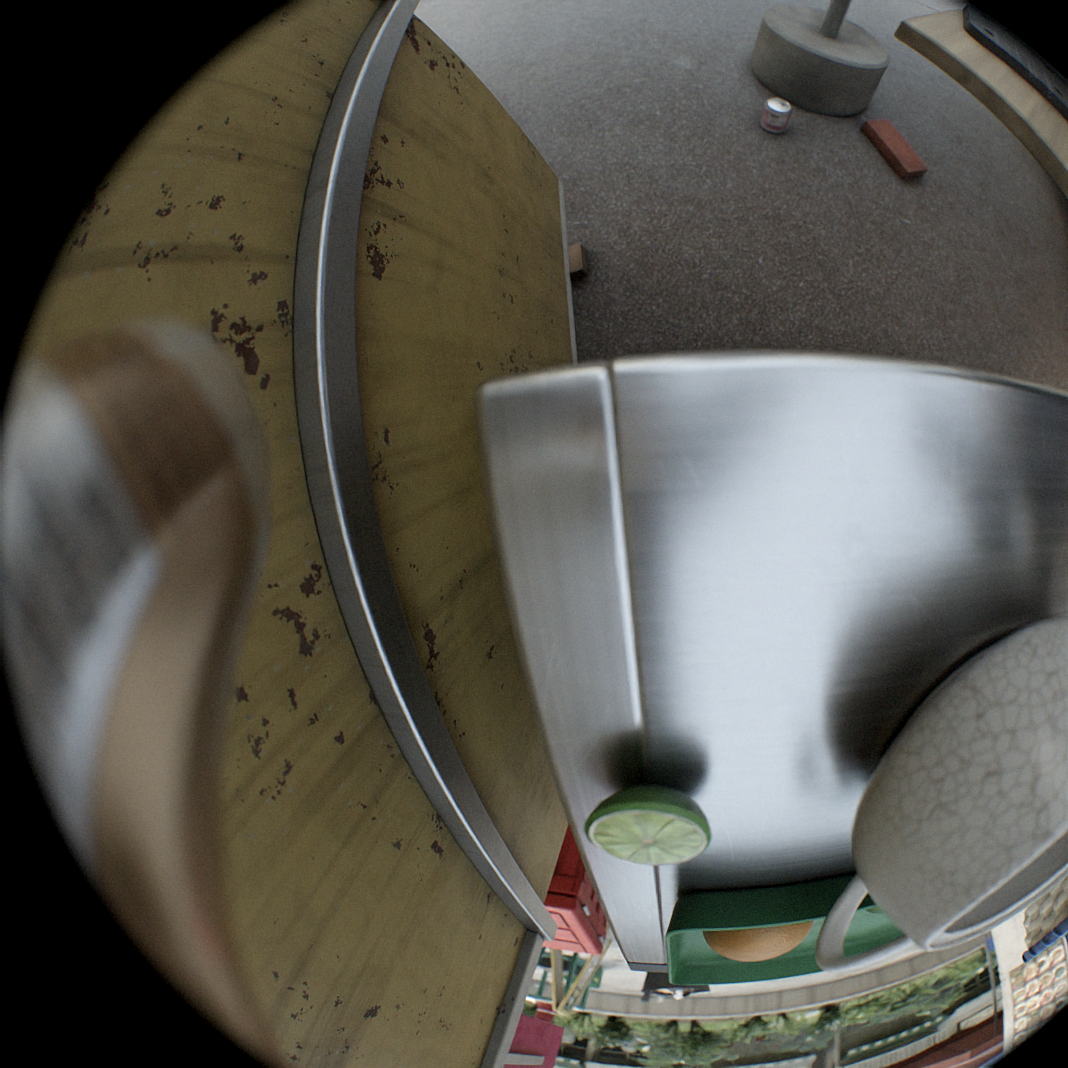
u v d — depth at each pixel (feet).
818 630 0.371
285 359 0.467
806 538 0.346
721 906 0.507
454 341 0.990
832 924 0.338
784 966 0.653
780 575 0.359
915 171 1.831
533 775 1.378
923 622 0.353
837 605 0.361
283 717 0.449
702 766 0.446
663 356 0.321
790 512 0.341
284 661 0.476
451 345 0.977
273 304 0.410
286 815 0.388
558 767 0.478
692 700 0.415
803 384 0.305
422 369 0.861
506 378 0.342
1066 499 0.279
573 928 3.106
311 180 0.368
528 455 0.355
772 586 0.364
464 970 0.642
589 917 3.311
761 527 0.348
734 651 0.390
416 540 0.862
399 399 0.786
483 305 1.132
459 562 1.044
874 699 0.389
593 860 0.556
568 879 3.248
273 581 0.474
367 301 0.634
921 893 0.204
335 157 0.354
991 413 0.277
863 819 0.322
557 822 1.546
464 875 0.824
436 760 0.741
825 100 1.674
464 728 0.983
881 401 0.298
